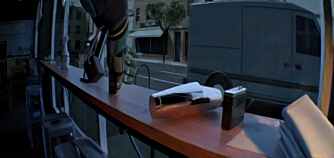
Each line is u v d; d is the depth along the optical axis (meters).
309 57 3.014
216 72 4.717
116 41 0.320
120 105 0.668
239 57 4.292
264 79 3.862
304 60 3.117
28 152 1.759
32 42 7.637
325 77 0.430
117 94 0.811
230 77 4.475
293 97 3.359
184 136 0.456
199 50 5.059
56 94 3.316
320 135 0.230
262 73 3.904
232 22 4.348
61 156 0.793
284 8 3.366
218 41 4.655
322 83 0.449
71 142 0.989
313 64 2.944
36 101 3.497
